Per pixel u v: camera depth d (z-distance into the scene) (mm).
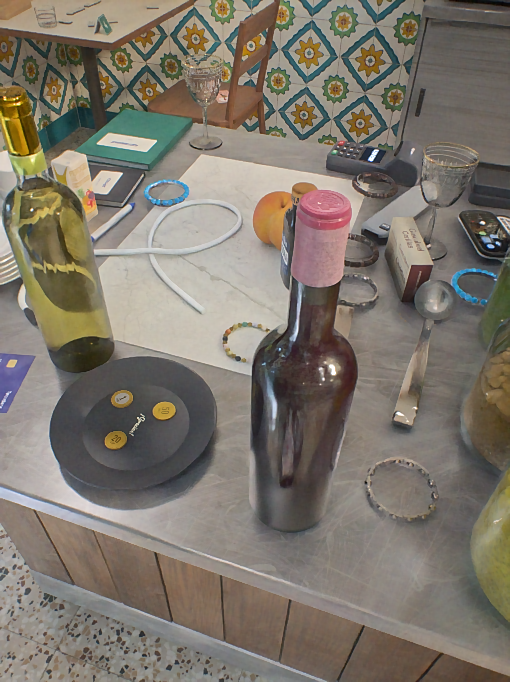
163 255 781
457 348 658
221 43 2555
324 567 464
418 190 891
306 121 2674
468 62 1784
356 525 492
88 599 1188
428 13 1706
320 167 987
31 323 675
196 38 2577
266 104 2682
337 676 1005
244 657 1101
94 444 544
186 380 594
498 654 418
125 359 607
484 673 784
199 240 810
